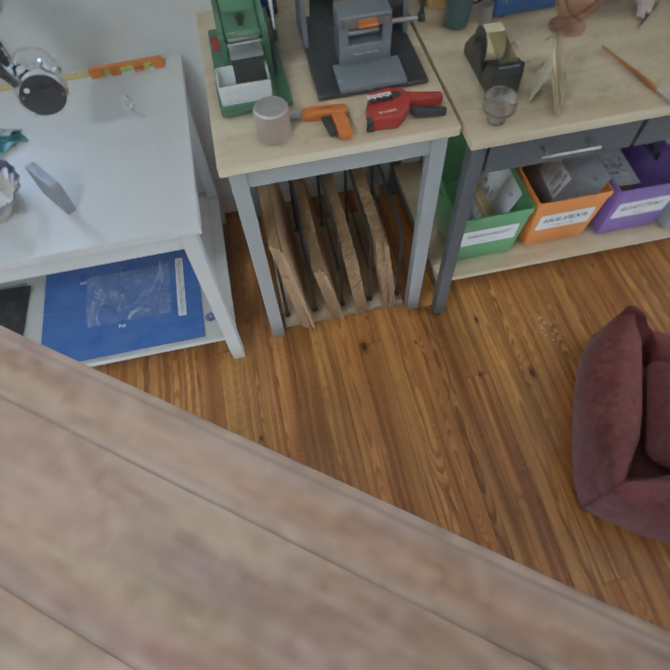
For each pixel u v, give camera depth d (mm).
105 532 473
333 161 1376
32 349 571
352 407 1907
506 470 1772
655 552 1629
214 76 1475
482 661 413
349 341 2042
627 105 1345
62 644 431
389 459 1807
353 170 1895
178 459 503
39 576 457
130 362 2036
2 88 1675
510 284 2142
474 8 1587
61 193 1338
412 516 469
